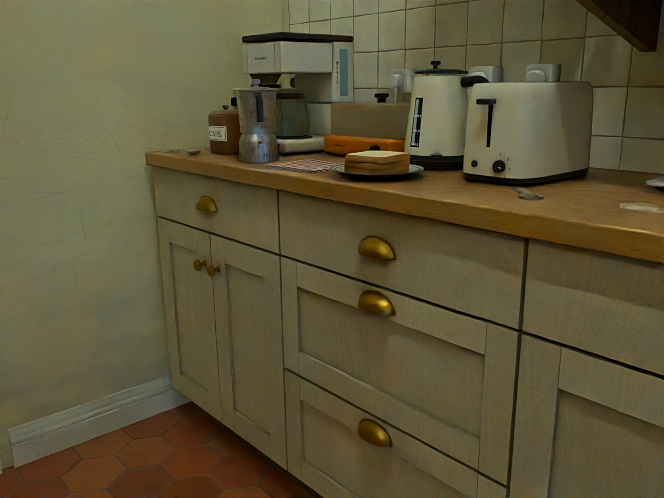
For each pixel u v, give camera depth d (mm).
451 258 1076
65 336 1867
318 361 1433
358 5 1872
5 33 1609
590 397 925
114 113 1838
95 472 1796
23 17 1630
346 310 1330
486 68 1534
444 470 1185
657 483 880
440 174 1331
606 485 941
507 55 1529
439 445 1182
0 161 1658
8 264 1721
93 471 1801
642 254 809
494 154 1167
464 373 1112
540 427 1002
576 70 1407
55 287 1819
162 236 1930
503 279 1003
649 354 846
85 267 1868
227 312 1708
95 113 1801
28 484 1745
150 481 1752
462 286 1069
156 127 1935
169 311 1992
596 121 1393
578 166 1238
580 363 927
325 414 1459
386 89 1849
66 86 1734
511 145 1138
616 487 929
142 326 2033
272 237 1477
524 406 1018
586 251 887
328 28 1988
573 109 1188
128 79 1847
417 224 1121
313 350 1449
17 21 1623
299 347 1482
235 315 1693
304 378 1493
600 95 1376
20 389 1808
